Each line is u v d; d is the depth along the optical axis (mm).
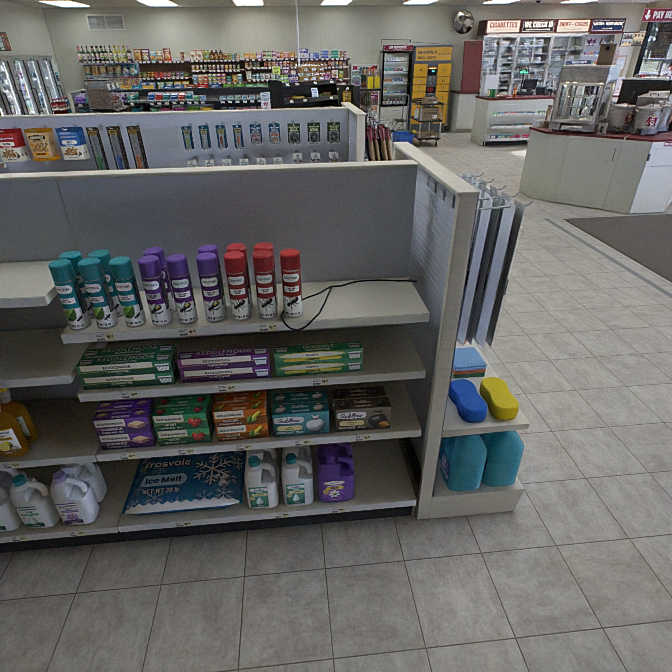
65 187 1528
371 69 7710
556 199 6094
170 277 1443
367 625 1630
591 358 3021
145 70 10622
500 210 1515
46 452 1687
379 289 1726
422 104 9393
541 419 2528
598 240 4887
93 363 1544
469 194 1267
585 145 5634
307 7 10348
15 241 1604
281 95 5248
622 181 5543
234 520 1871
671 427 2461
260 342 1829
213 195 1587
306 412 1692
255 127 3119
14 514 1798
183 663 1536
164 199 1578
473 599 1702
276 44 10657
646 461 2260
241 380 1617
